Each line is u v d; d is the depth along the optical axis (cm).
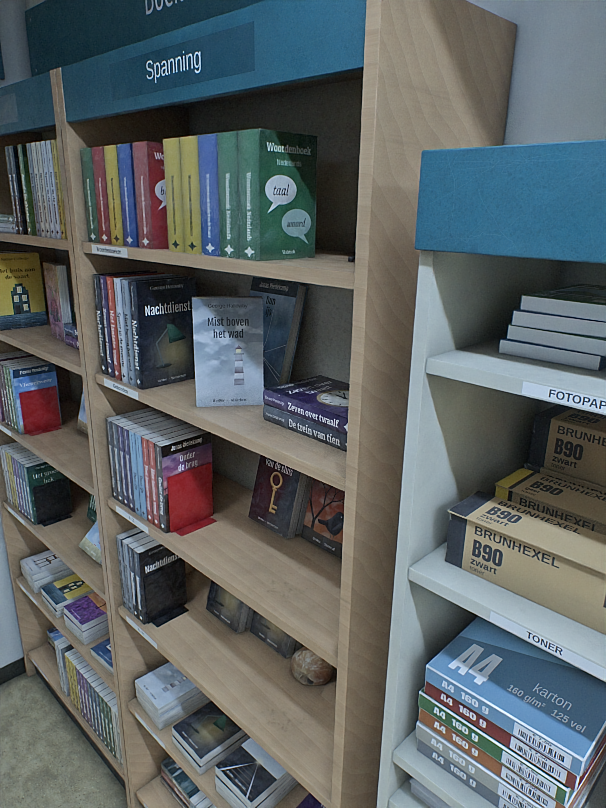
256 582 118.4
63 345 167.2
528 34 86.1
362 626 96.2
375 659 102.0
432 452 74.5
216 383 117.4
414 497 74.0
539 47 85.4
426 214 62.5
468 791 81.5
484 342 76.6
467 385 76.8
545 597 69.4
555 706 75.2
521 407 90.8
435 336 68.5
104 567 159.6
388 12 67.6
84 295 134.3
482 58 82.5
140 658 171.8
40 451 178.7
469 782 81.6
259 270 91.7
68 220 131.0
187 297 130.9
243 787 139.2
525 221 55.3
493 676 79.9
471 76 81.7
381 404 85.1
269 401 109.6
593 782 80.2
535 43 85.7
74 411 213.3
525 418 92.9
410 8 70.0
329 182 116.1
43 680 238.9
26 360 195.7
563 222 53.0
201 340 114.2
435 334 68.4
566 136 85.4
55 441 186.3
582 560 65.3
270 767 144.3
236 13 82.5
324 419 99.4
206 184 98.1
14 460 201.7
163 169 111.3
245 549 129.6
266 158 89.2
